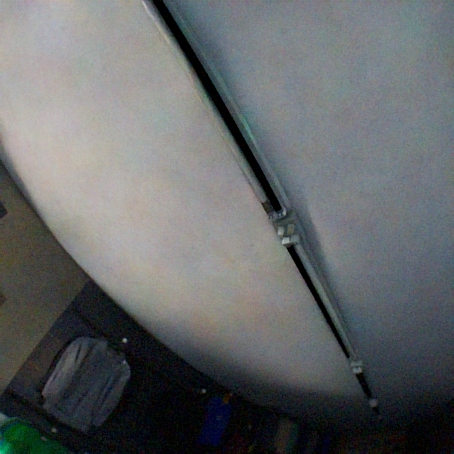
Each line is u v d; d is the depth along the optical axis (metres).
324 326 1.219
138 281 1.549
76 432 0.970
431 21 0.467
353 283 0.993
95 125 0.997
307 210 0.883
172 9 0.641
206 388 2.225
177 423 1.405
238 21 0.648
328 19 0.572
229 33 0.673
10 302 1.199
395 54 0.554
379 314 1.052
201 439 1.507
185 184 0.996
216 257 1.160
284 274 1.084
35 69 0.956
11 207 1.464
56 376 1.017
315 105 0.701
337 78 0.643
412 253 0.826
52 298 1.484
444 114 0.571
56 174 1.272
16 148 1.316
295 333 1.333
